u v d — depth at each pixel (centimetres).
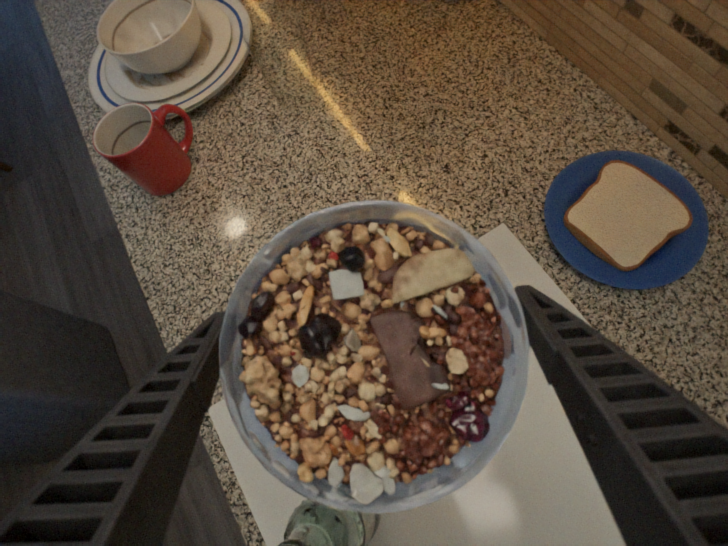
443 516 40.1
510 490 40.1
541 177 51.1
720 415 39.7
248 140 59.6
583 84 54.9
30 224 179.4
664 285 44.6
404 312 13.8
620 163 47.6
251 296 14.2
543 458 40.6
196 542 126.4
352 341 13.5
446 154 54.1
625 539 8.5
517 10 59.7
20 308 118.2
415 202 52.4
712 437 8.4
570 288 46.0
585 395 9.9
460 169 53.1
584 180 48.6
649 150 50.3
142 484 8.9
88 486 8.9
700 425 8.6
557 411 41.9
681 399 9.2
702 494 8.0
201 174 58.7
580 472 39.7
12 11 238.6
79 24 75.2
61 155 190.9
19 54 222.8
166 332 51.1
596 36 50.4
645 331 43.3
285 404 13.6
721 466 7.7
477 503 40.1
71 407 119.1
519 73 57.0
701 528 7.2
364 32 63.7
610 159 48.7
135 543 8.4
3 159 196.0
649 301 44.3
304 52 64.1
